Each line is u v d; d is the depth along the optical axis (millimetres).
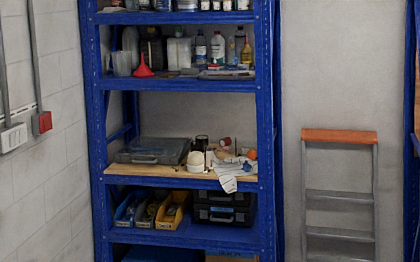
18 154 2064
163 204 2794
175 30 2717
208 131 3032
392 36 2713
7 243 2013
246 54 2701
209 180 2503
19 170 2073
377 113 2794
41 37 2214
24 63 2096
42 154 2228
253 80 2395
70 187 2465
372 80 2772
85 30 2524
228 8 2373
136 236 2645
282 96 2897
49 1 2276
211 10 2502
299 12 2801
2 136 1903
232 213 2649
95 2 2524
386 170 2833
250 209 2634
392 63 2735
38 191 2205
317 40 2803
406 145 2718
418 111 2664
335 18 2763
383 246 2905
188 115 3045
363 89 2790
